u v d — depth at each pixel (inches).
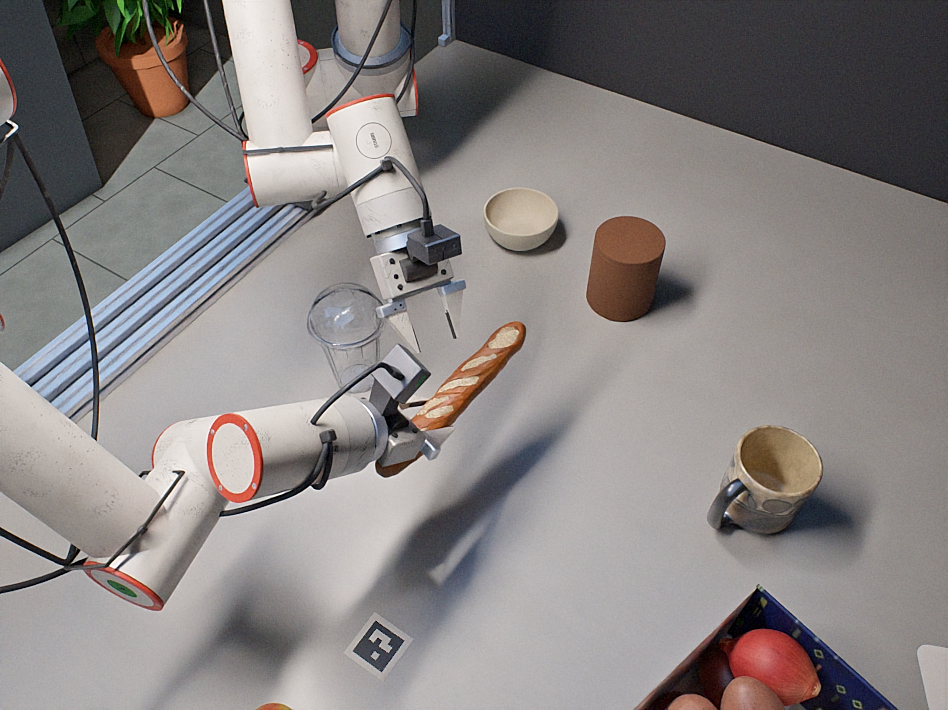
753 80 55.25
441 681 33.95
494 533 38.31
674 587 36.54
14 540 26.26
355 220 52.72
